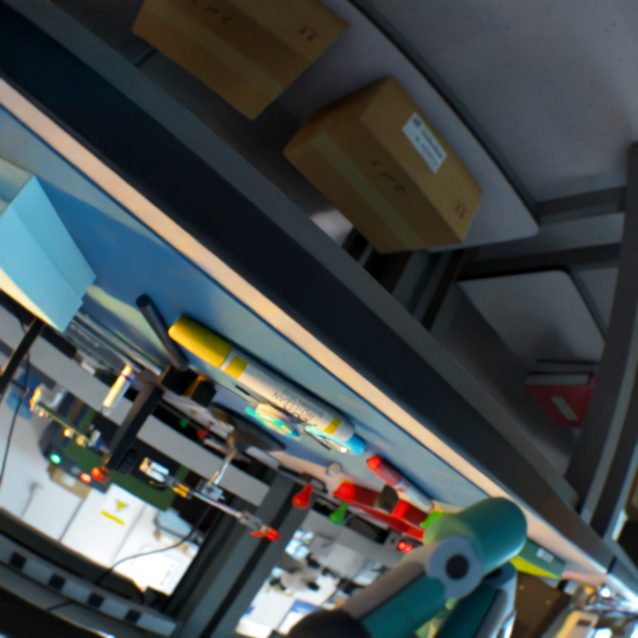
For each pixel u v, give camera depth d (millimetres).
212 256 212
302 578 2043
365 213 962
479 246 1328
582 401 1222
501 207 936
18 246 246
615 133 797
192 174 205
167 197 199
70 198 235
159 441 953
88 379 887
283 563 1296
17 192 228
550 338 1219
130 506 4178
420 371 267
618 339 602
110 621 959
